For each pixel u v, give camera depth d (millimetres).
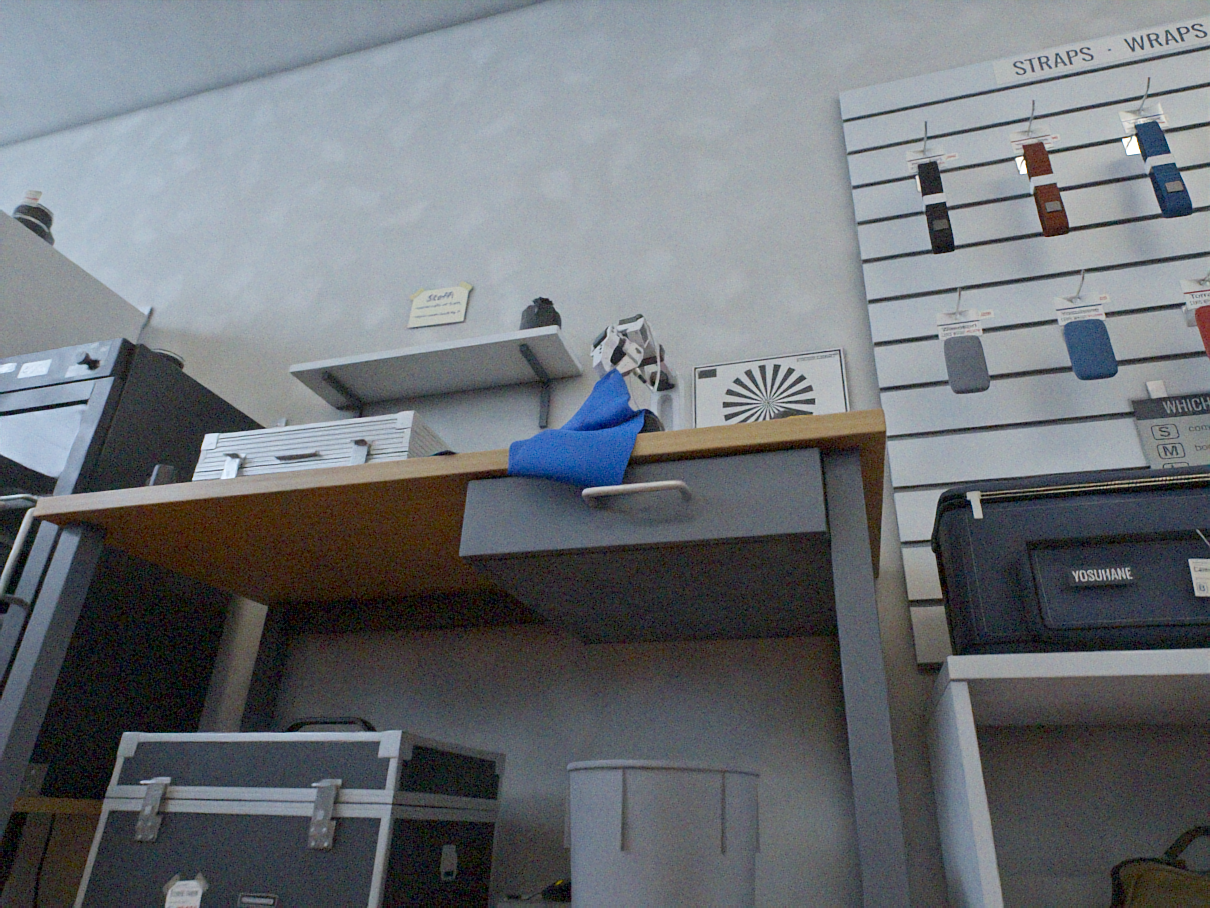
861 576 787
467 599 1427
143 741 1050
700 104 1894
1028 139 1472
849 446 850
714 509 844
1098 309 1286
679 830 830
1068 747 1109
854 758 717
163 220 2321
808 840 1149
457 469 948
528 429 1615
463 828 1061
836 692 1227
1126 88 1539
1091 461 1248
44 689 1050
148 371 1428
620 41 2086
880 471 905
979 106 1621
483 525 917
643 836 830
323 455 1238
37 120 2702
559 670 1370
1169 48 1551
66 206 2510
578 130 1977
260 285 2062
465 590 1415
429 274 1900
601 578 968
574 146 1955
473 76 2201
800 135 1759
